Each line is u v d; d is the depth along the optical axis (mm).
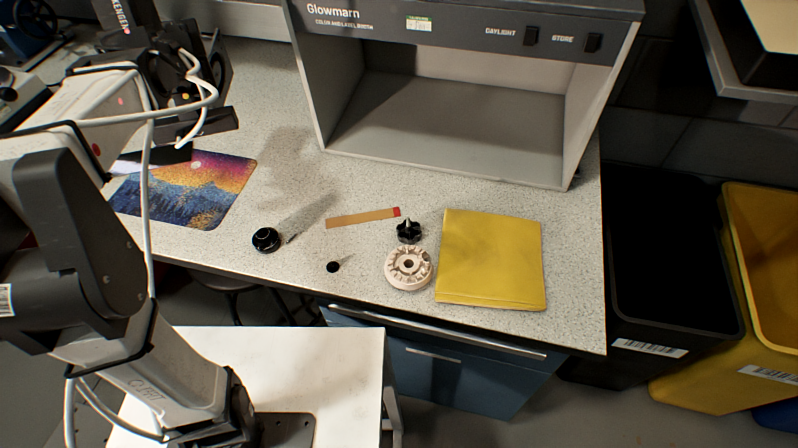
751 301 983
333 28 671
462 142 919
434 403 1443
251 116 1011
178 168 910
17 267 269
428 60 1024
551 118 958
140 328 328
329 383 610
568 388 1460
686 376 1221
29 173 247
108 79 369
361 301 713
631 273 1559
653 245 1425
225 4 1075
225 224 816
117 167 913
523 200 831
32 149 270
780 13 766
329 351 639
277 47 1191
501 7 579
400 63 1051
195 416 433
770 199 1204
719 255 1063
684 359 1099
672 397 1353
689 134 1140
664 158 1225
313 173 891
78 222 260
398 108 994
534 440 1366
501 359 862
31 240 1424
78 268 264
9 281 264
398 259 730
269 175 891
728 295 1003
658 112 1111
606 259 1105
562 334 665
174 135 610
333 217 817
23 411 1462
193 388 410
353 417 582
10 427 1431
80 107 325
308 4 647
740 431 1363
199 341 654
